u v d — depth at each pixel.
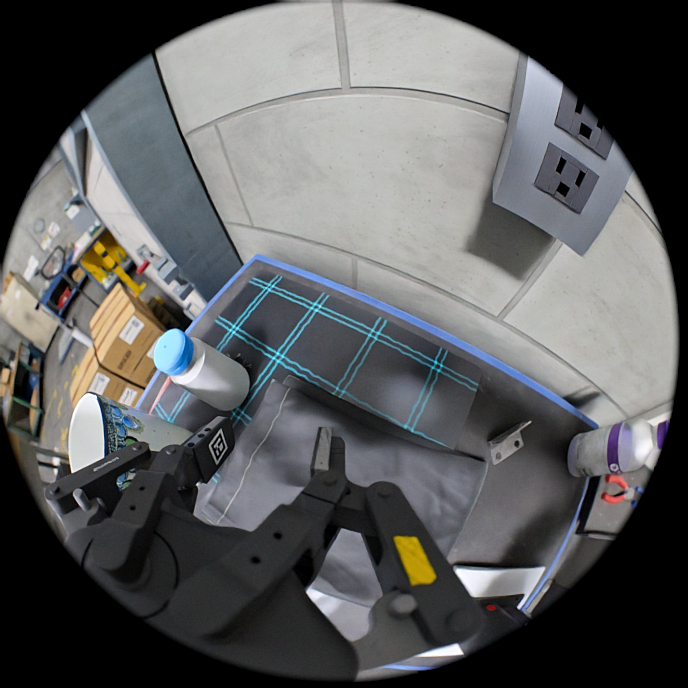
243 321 0.282
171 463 0.059
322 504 0.053
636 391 0.086
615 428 0.085
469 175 0.117
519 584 0.071
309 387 0.221
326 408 0.211
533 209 0.073
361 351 0.247
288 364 0.246
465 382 0.218
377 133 0.125
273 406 0.215
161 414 0.224
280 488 0.169
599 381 0.142
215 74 0.088
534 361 0.217
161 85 0.087
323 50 0.062
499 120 0.065
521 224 0.119
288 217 0.275
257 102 0.126
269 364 0.248
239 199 0.287
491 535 0.130
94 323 0.884
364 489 0.066
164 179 0.213
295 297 0.292
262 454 0.186
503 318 0.208
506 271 0.163
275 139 0.167
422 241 0.201
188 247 0.330
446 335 0.252
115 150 0.108
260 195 0.260
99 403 0.081
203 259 0.375
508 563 0.102
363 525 0.056
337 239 0.267
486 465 0.163
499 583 0.084
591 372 0.148
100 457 0.093
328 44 0.056
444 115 0.086
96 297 2.122
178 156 0.206
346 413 0.211
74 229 1.871
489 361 0.230
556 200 0.058
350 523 0.057
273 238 0.337
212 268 0.406
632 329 0.074
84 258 1.476
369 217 0.212
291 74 0.090
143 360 1.012
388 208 0.190
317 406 0.211
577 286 0.113
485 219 0.139
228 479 0.180
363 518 0.055
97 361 0.734
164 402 0.232
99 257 1.712
